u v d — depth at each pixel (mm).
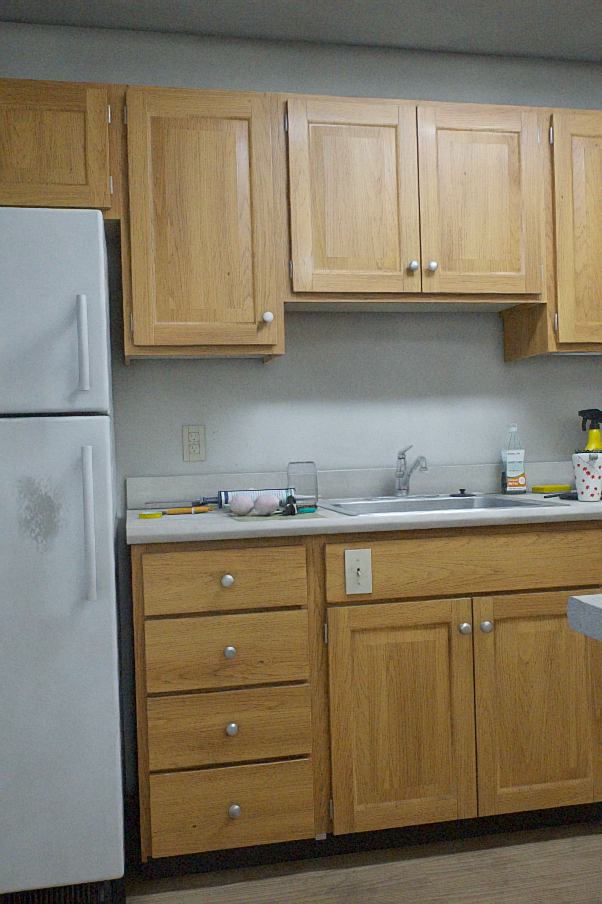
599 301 2551
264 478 2655
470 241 2466
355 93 2728
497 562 2161
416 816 2120
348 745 2083
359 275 2398
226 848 2023
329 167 2379
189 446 2625
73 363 1834
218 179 2316
